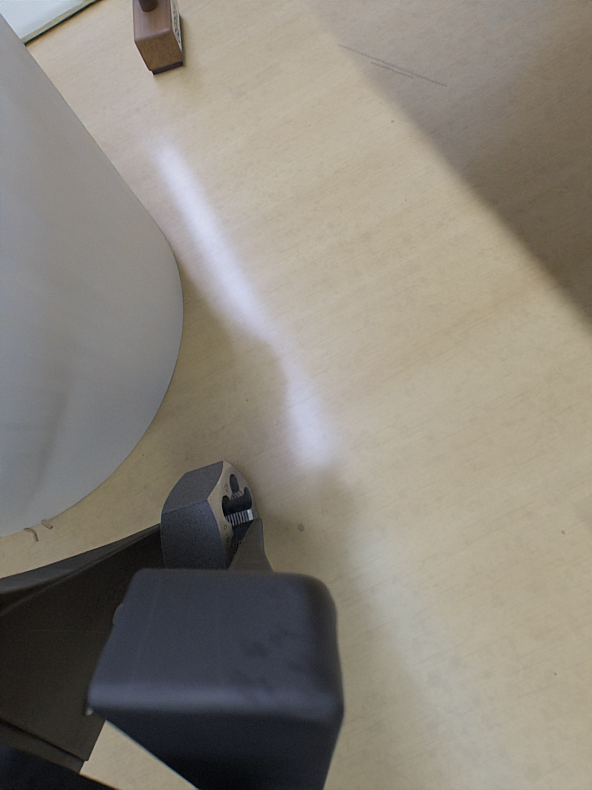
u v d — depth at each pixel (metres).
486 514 0.144
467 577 0.140
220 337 0.184
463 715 0.130
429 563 0.143
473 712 0.130
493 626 0.135
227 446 0.170
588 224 0.164
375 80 0.204
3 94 0.087
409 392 0.160
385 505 0.151
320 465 0.160
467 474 0.148
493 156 0.180
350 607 0.145
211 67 0.230
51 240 0.099
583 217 0.165
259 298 0.185
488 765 0.126
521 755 0.125
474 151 0.182
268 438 0.167
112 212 0.131
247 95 0.219
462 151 0.184
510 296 0.162
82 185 0.115
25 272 0.092
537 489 0.143
